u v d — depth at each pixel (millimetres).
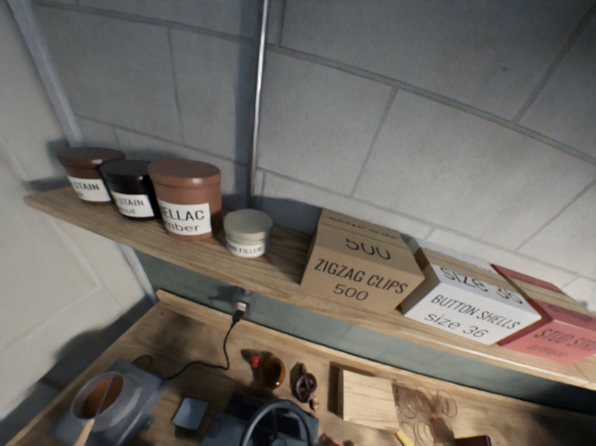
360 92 251
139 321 637
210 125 318
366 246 246
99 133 371
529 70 199
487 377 639
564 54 183
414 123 258
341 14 209
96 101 330
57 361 489
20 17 254
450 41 202
